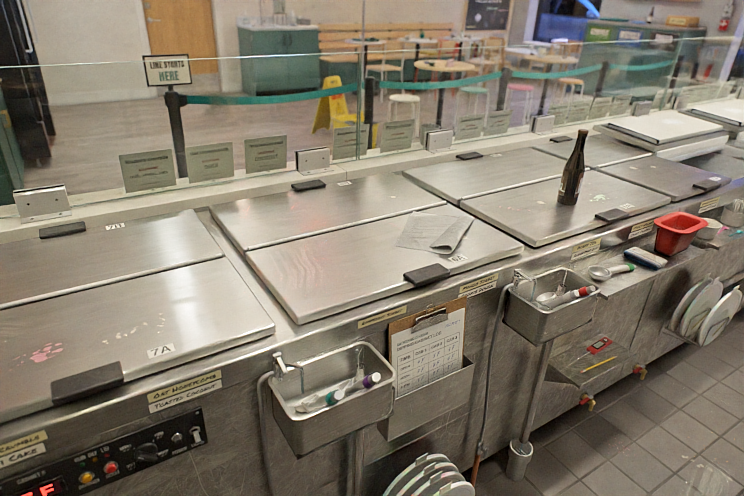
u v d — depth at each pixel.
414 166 1.855
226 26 6.829
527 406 1.565
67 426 0.781
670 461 1.783
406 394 1.153
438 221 1.398
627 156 2.017
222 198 1.501
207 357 0.908
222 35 6.843
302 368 0.933
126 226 1.307
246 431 0.998
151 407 0.850
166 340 0.905
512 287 1.257
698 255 1.526
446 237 1.284
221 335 0.923
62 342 0.890
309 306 1.014
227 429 0.968
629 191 1.662
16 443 0.748
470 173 1.769
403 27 8.219
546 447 1.819
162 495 0.950
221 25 6.783
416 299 1.106
